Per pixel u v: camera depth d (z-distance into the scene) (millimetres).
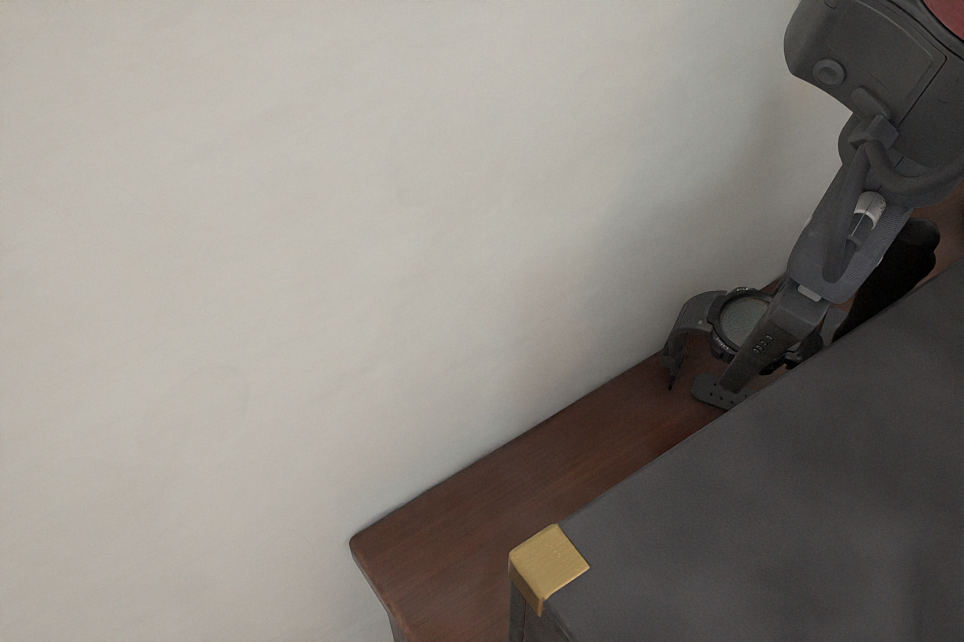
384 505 534
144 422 366
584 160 420
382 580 508
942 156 339
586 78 381
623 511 347
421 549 519
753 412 372
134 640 473
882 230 382
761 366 480
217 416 390
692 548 338
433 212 382
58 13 240
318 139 320
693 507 347
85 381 332
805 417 371
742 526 343
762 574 332
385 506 536
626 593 328
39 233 281
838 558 335
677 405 575
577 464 550
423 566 513
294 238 345
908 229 485
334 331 397
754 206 552
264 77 290
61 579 403
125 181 286
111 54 256
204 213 312
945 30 308
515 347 499
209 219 315
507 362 505
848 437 365
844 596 327
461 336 460
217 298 343
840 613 323
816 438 365
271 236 338
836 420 370
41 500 361
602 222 465
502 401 532
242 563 484
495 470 548
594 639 318
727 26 414
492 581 507
